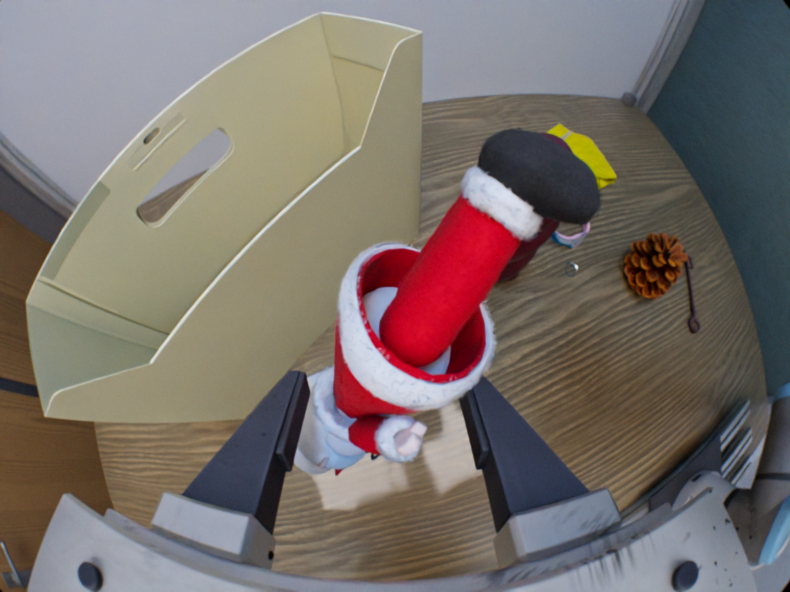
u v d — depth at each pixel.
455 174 0.413
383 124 0.182
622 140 0.435
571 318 0.339
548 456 0.060
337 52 0.196
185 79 0.282
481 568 0.249
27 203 0.333
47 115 0.167
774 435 0.099
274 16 0.251
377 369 0.057
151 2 0.146
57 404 0.084
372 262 0.086
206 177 0.203
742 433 0.227
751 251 0.349
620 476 0.267
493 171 0.053
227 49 0.270
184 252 0.232
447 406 0.319
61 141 0.225
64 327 0.137
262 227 0.302
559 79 0.439
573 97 0.476
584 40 0.339
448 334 0.066
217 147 0.423
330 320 0.345
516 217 0.052
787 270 0.229
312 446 0.101
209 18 0.214
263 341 0.250
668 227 0.371
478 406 0.078
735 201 0.369
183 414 0.207
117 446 0.309
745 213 0.344
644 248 0.296
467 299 0.062
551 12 0.290
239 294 0.184
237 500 0.050
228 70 0.151
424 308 0.063
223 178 0.219
